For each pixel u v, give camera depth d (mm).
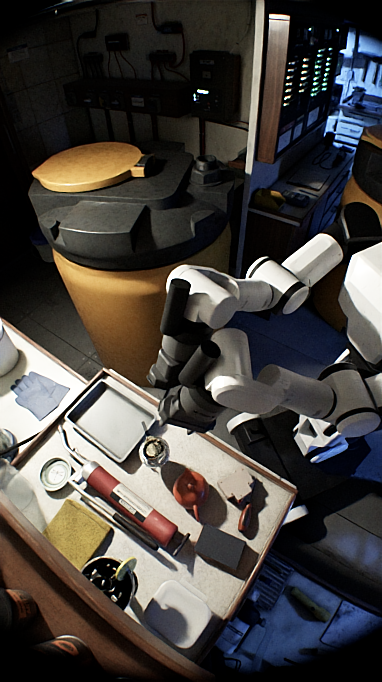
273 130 1436
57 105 2549
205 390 516
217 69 1738
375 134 1545
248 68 1820
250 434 1600
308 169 2112
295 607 983
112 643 336
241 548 687
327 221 2658
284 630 936
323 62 1543
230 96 1886
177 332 521
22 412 1092
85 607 365
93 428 919
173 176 1331
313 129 1869
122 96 2203
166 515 767
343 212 719
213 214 1237
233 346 493
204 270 560
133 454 870
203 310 486
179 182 1290
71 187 1246
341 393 552
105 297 1396
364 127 1663
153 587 664
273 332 2290
